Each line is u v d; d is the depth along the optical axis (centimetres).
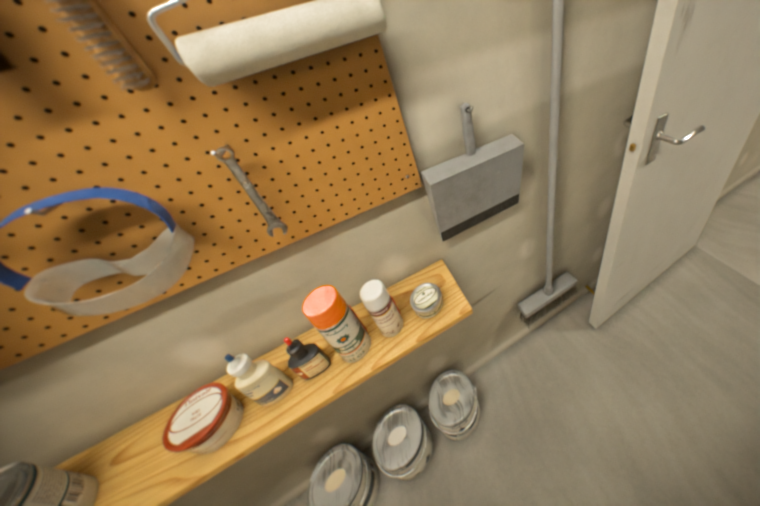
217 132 42.5
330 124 49.6
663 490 95.4
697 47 69.9
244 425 57.3
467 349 116.5
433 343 102.0
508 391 122.2
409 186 63.4
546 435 109.8
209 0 35.9
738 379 115.5
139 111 37.5
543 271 117.1
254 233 51.9
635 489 96.3
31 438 51.7
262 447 83.3
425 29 52.0
